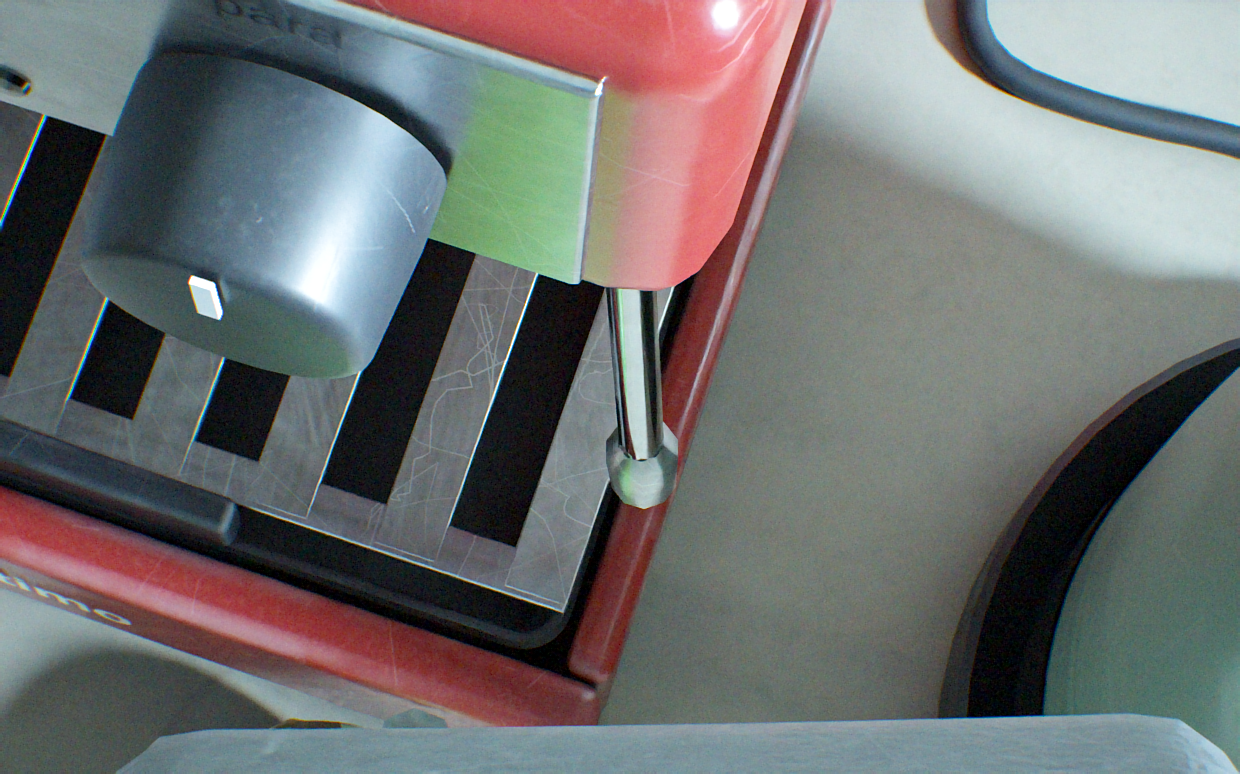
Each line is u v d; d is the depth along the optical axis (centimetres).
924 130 53.5
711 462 51.5
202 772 7.4
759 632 50.7
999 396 52.1
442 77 23.7
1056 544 49.6
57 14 25.2
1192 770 7.4
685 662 50.5
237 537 46.5
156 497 45.3
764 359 52.1
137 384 49.8
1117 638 41.6
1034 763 7.4
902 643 50.8
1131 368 52.4
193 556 46.2
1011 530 49.2
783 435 51.7
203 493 45.4
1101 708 42.3
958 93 53.7
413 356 50.2
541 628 46.4
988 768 7.4
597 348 47.5
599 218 26.1
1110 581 42.9
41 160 50.8
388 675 45.8
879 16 54.1
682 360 47.4
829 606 50.9
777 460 51.6
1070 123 53.7
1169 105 53.9
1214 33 54.4
